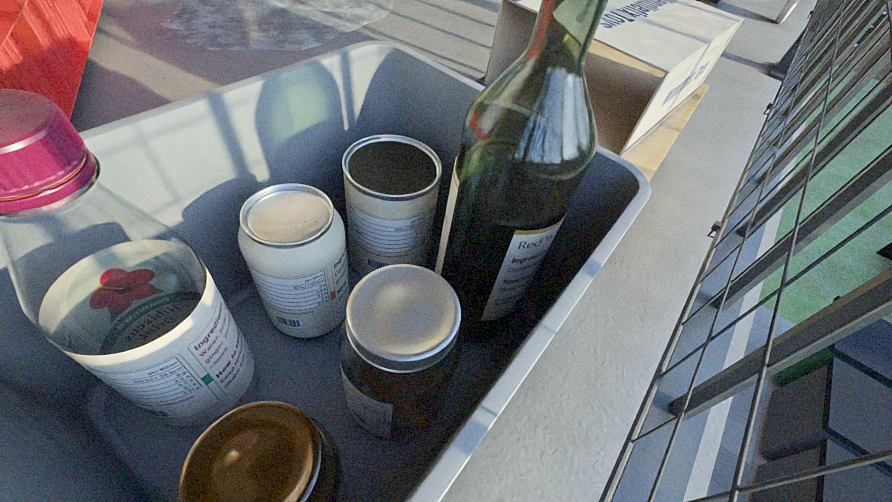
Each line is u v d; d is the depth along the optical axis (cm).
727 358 37.1
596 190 27.4
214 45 58.9
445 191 36.4
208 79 53.4
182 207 25.4
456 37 74.1
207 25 62.4
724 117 69.5
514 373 15.1
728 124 68.0
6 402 19.0
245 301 33.0
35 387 22.6
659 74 48.6
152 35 58.4
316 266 24.7
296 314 27.8
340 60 29.3
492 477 27.7
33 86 39.7
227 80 53.9
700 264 44.7
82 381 25.9
